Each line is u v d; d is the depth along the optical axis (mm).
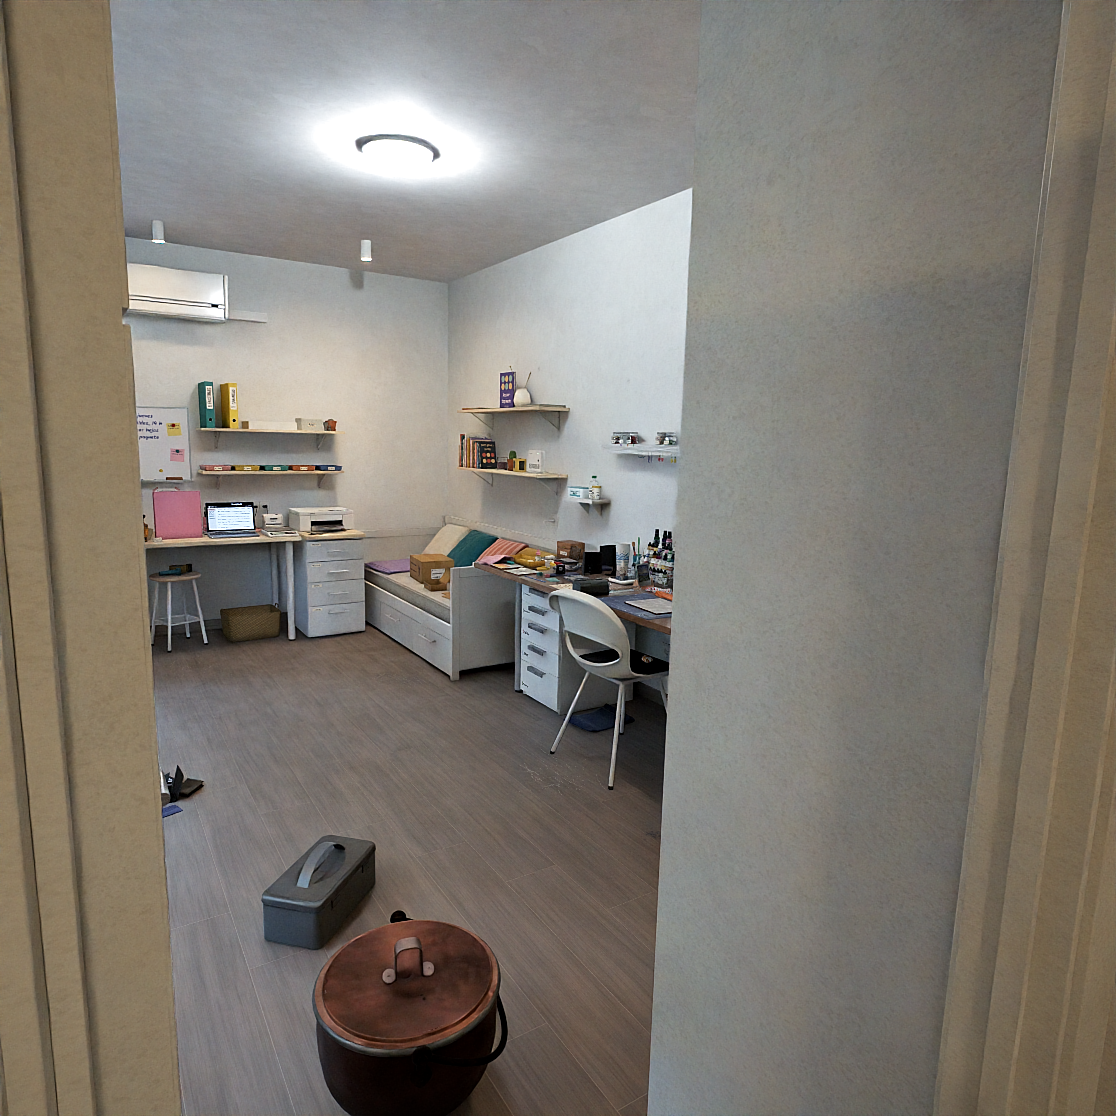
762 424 1134
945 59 868
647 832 2836
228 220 4534
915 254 914
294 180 3791
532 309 5121
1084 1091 735
